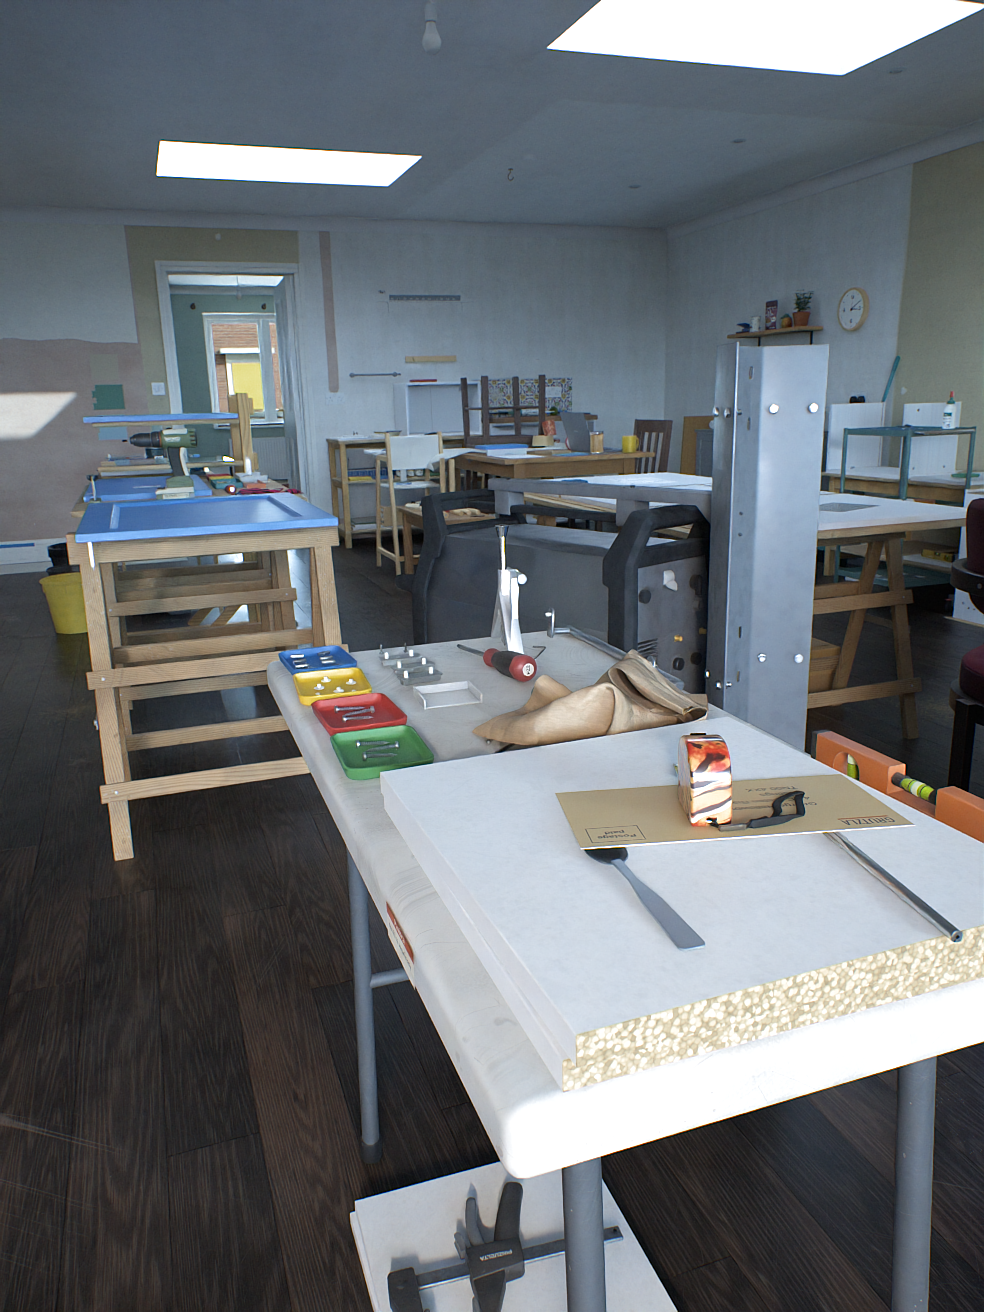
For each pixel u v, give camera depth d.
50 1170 1.426
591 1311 0.614
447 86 4.273
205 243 7.023
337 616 2.567
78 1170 1.425
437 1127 1.486
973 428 4.531
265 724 2.840
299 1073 1.614
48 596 4.774
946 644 4.160
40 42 3.648
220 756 3.077
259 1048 1.679
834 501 3.118
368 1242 1.245
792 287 6.740
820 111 4.834
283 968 1.914
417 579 2.168
